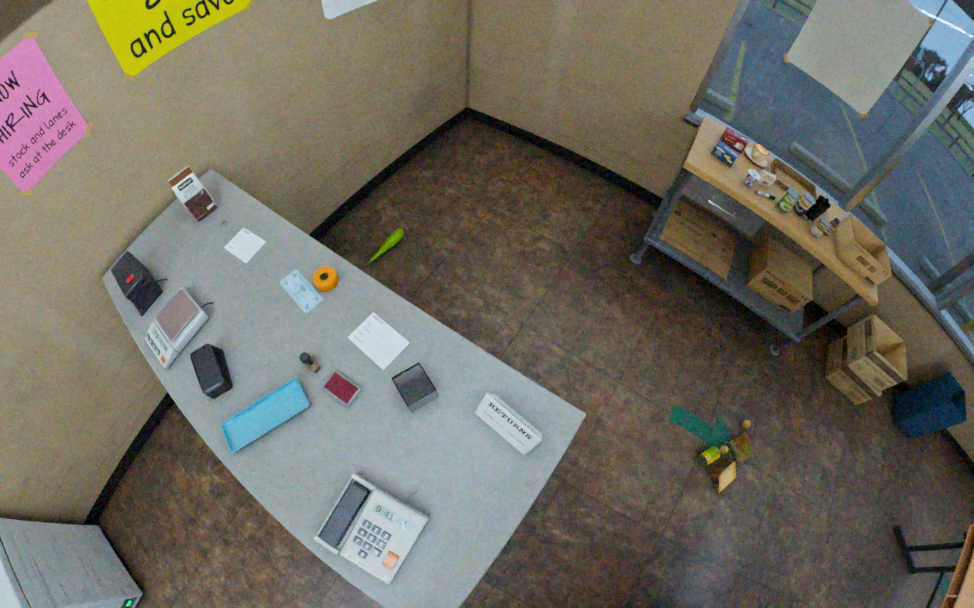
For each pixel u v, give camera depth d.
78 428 1.055
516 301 2.064
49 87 0.470
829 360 1.951
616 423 1.776
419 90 2.159
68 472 1.018
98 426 1.176
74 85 0.550
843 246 1.265
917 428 1.578
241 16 0.935
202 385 0.803
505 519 0.761
